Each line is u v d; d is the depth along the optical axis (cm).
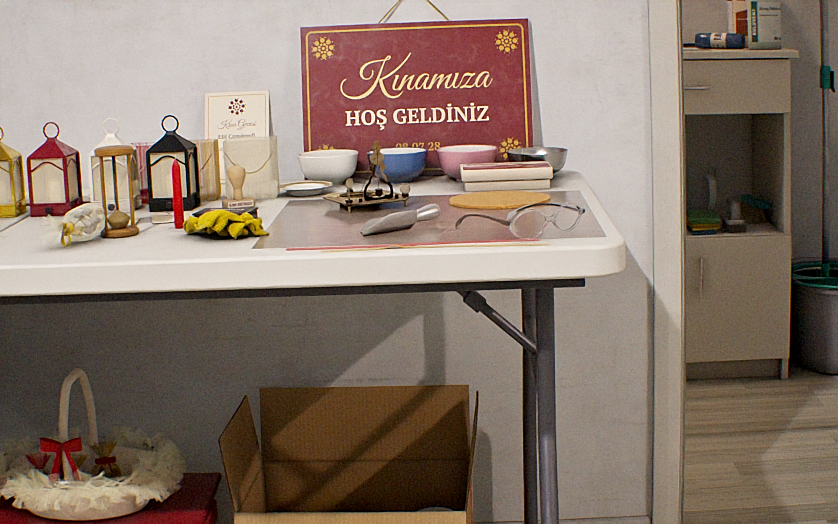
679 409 256.0
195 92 249.4
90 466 236.0
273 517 226.1
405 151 242.0
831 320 366.9
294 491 253.5
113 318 258.0
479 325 255.5
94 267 177.0
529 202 206.7
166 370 259.5
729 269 364.4
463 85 243.8
